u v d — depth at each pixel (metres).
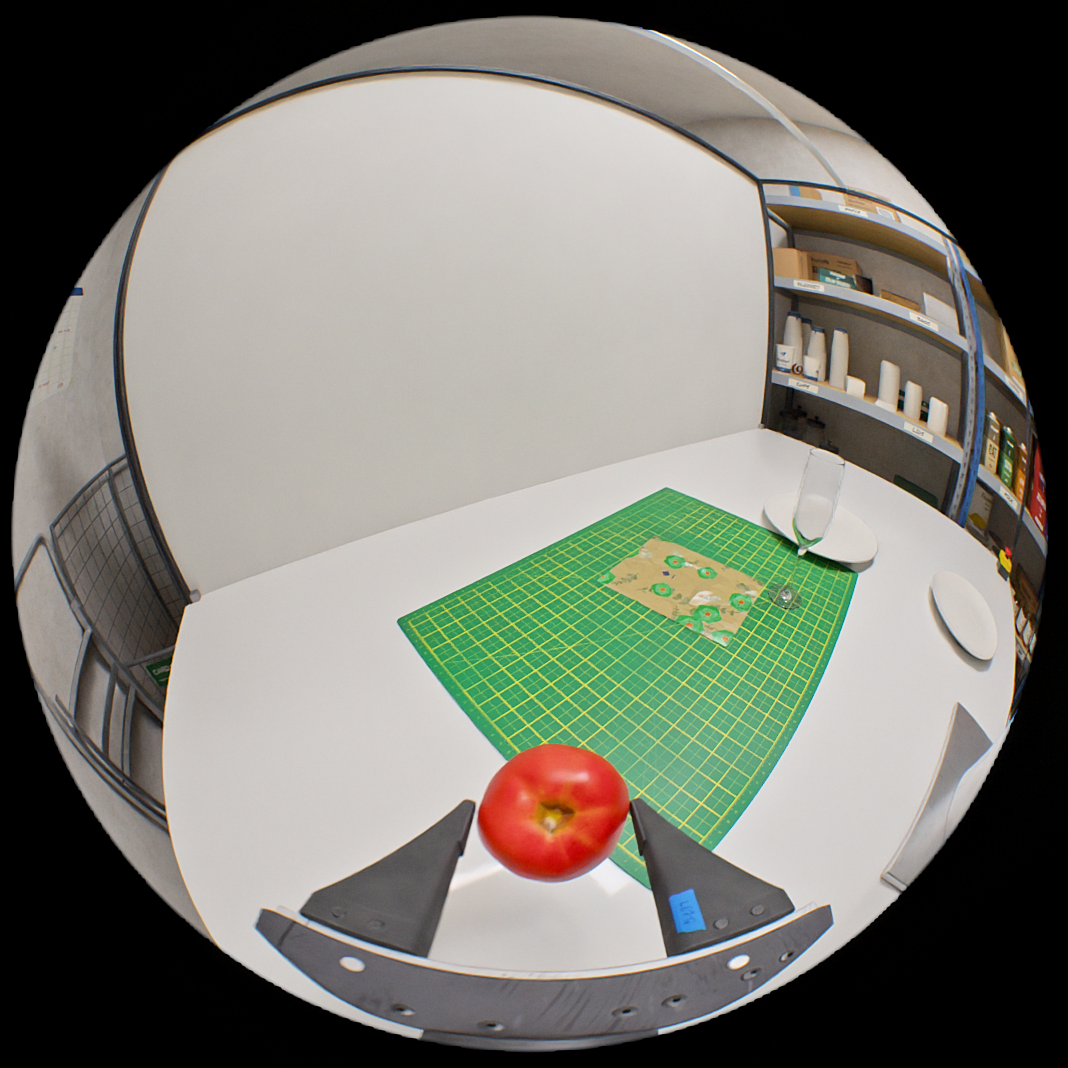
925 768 0.163
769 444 1.069
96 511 0.629
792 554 0.555
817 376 1.061
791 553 0.557
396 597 0.529
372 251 0.457
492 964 0.134
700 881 0.069
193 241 0.258
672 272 0.754
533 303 0.641
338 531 0.645
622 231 0.642
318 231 0.391
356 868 0.206
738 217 0.761
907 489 0.956
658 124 0.495
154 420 0.368
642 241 0.676
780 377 1.167
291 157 0.267
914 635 0.344
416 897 0.069
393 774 0.298
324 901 0.055
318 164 0.309
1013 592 0.325
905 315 0.573
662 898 0.068
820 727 0.287
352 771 0.296
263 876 0.164
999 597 0.286
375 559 0.615
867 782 0.203
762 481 0.818
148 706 0.611
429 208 0.459
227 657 0.409
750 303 0.942
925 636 0.332
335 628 0.473
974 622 0.284
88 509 0.568
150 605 0.957
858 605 0.429
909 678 0.288
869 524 0.623
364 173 0.365
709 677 0.375
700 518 0.673
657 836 0.100
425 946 0.051
